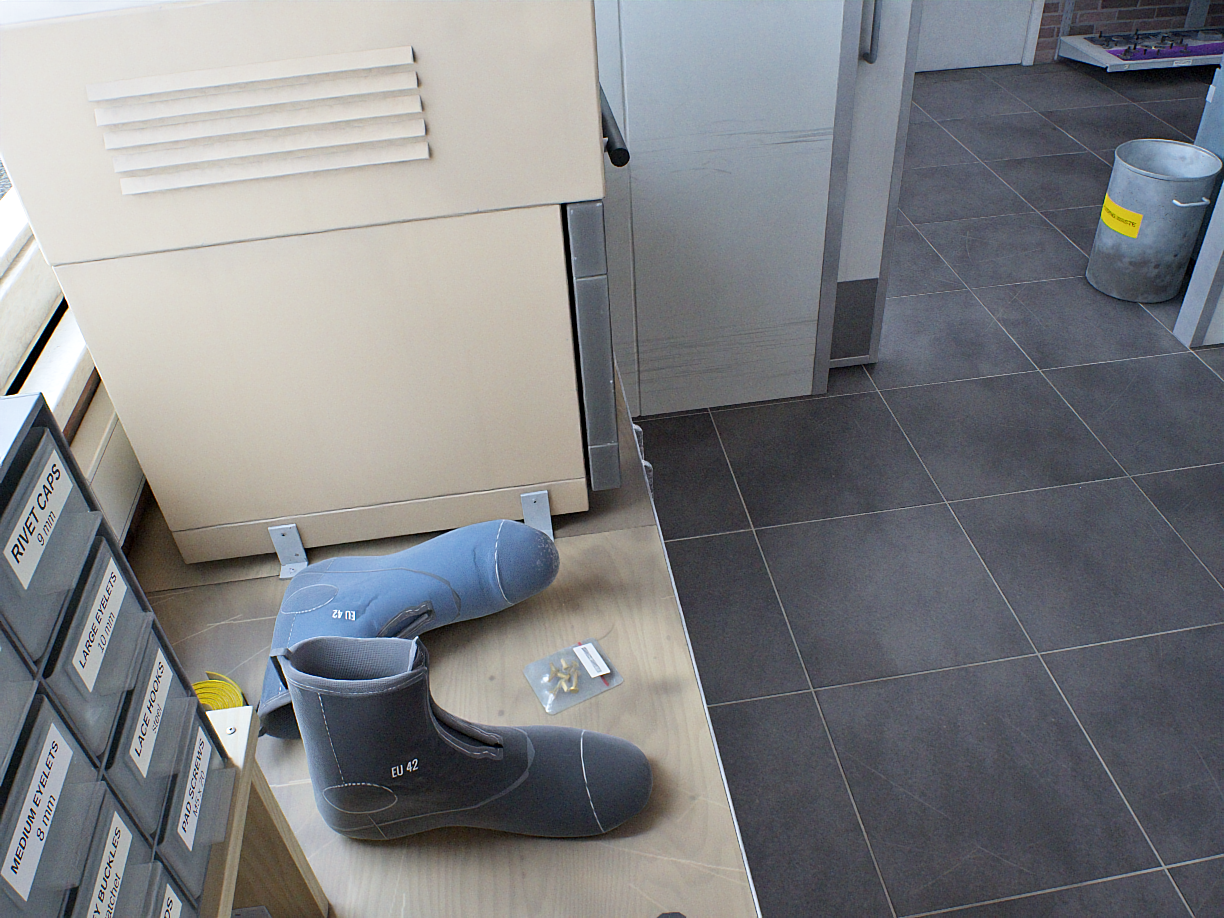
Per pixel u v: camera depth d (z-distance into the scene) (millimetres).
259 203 843
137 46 749
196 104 780
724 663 2101
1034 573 2248
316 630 919
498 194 868
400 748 763
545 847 825
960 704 1982
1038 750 1886
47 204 816
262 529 1074
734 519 2451
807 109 2306
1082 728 1919
